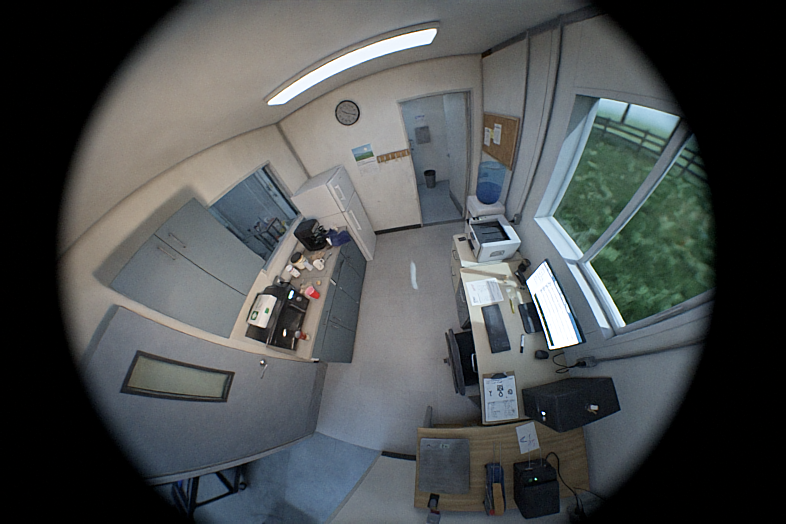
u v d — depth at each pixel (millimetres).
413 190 2261
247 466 839
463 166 2018
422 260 2389
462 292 1352
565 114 426
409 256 2511
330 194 1644
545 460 294
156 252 368
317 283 1424
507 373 723
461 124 1583
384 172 2055
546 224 930
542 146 687
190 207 536
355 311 1953
